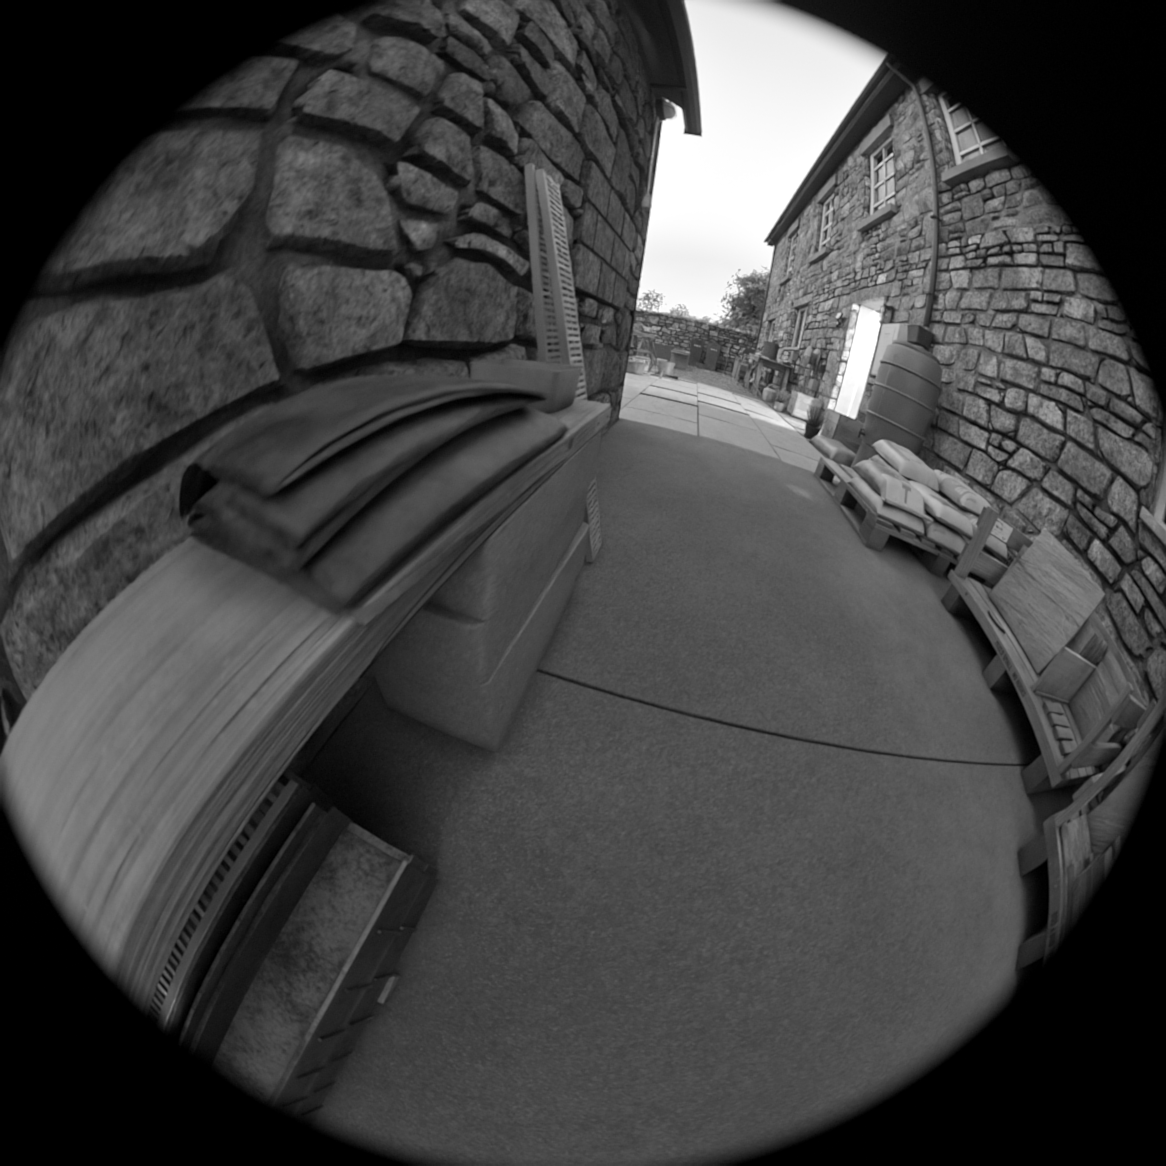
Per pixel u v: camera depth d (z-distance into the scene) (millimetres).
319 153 154
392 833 420
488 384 320
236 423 274
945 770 508
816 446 3066
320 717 158
